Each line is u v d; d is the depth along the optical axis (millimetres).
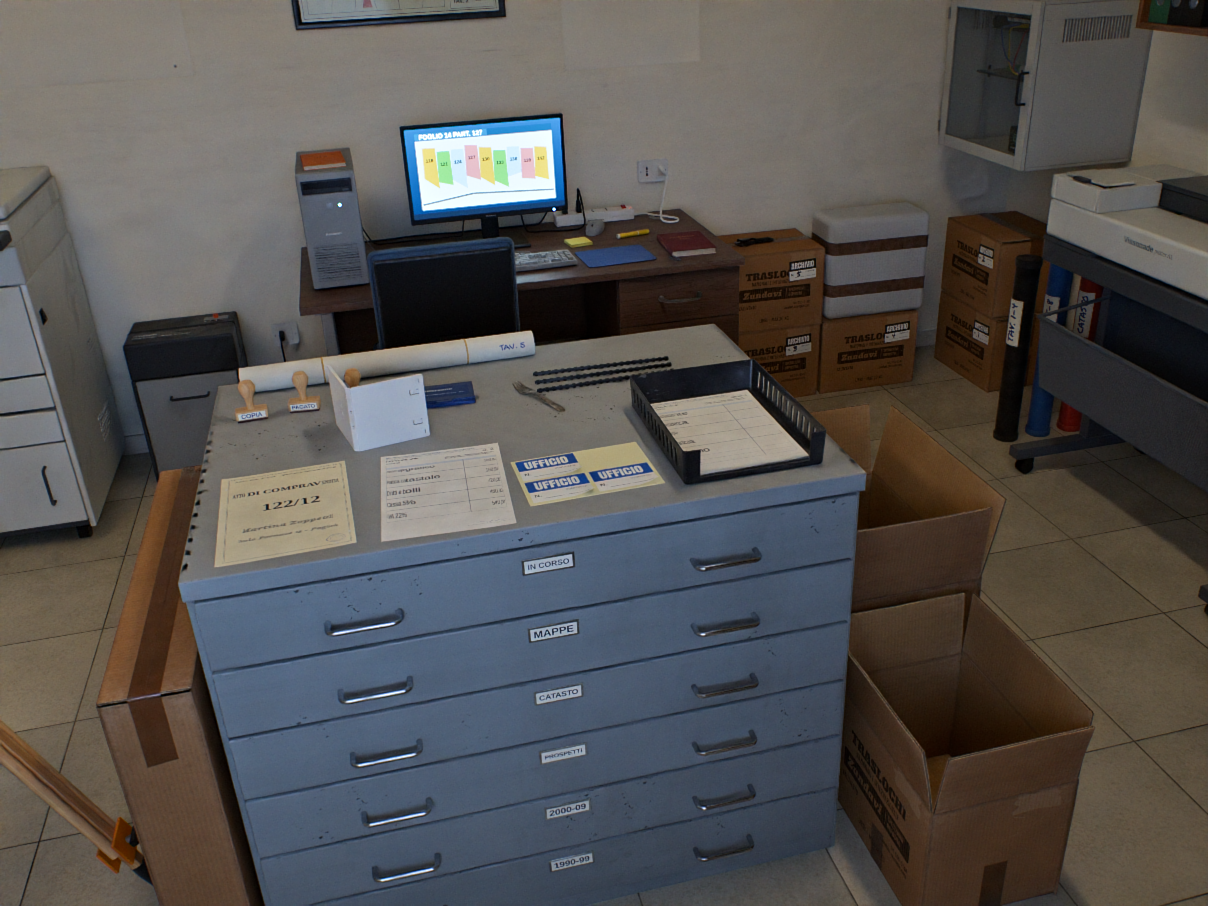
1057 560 3119
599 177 4006
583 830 1979
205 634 1614
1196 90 3401
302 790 1786
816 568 1854
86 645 2927
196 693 1664
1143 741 2438
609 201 4054
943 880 1970
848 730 2199
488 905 1999
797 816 2106
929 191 4370
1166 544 3173
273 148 3679
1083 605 2916
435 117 3769
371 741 1774
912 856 1980
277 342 3942
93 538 3449
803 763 2048
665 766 1962
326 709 1725
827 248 4022
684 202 4130
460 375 2249
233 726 1695
